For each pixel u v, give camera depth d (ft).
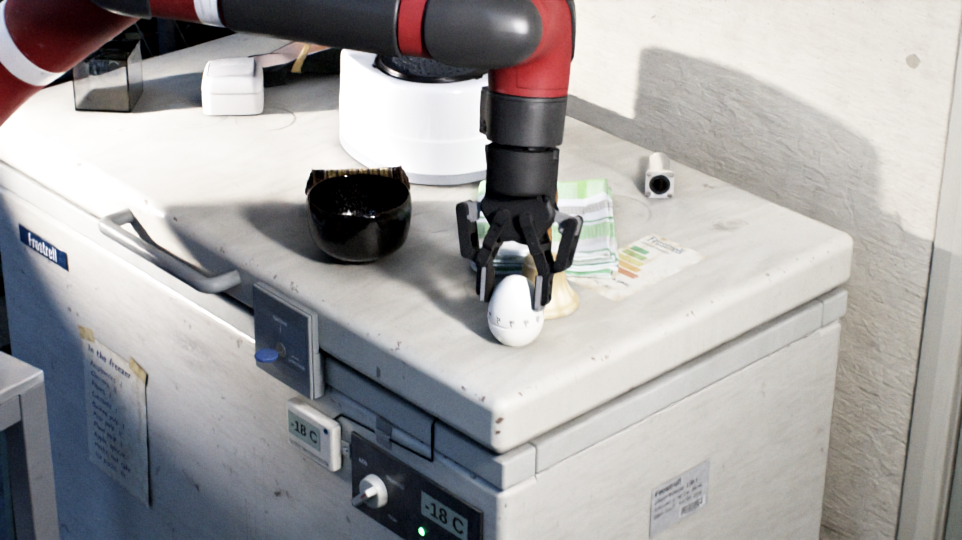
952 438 8.209
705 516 7.778
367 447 7.353
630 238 7.759
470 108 8.054
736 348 7.524
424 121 8.052
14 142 8.662
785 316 7.734
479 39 6.267
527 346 6.993
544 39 6.424
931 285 7.987
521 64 6.467
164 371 8.354
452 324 7.127
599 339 7.045
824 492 8.862
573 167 8.344
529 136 6.703
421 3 6.279
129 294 8.377
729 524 7.921
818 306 7.824
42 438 8.032
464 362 6.888
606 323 7.149
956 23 7.577
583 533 7.248
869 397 8.491
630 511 7.409
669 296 7.338
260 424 7.902
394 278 7.435
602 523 7.310
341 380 7.372
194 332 8.069
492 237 6.882
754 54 8.391
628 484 7.340
